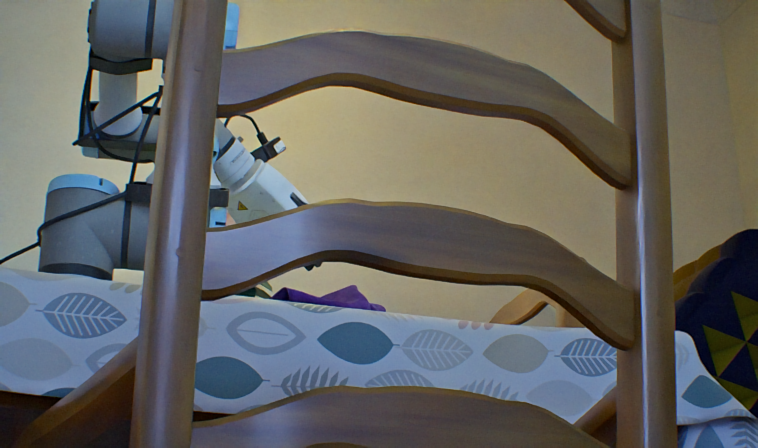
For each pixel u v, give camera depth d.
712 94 3.327
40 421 0.882
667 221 0.838
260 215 1.590
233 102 0.739
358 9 3.058
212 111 0.724
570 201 3.045
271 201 1.567
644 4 0.883
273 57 0.753
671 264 0.830
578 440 0.765
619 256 0.847
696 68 3.343
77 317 0.962
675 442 0.792
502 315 1.825
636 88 0.859
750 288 1.902
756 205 3.145
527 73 0.819
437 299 2.832
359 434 0.704
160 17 1.258
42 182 2.637
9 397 0.976
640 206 0.833
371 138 2.933
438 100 0.787
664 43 3.338
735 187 3.232
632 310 0.817
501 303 2.880
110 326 0.968
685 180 3.185
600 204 3.070
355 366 1.030
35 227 2.596
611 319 0.804
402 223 0.751
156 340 0.673
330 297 1.144
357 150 2.909
